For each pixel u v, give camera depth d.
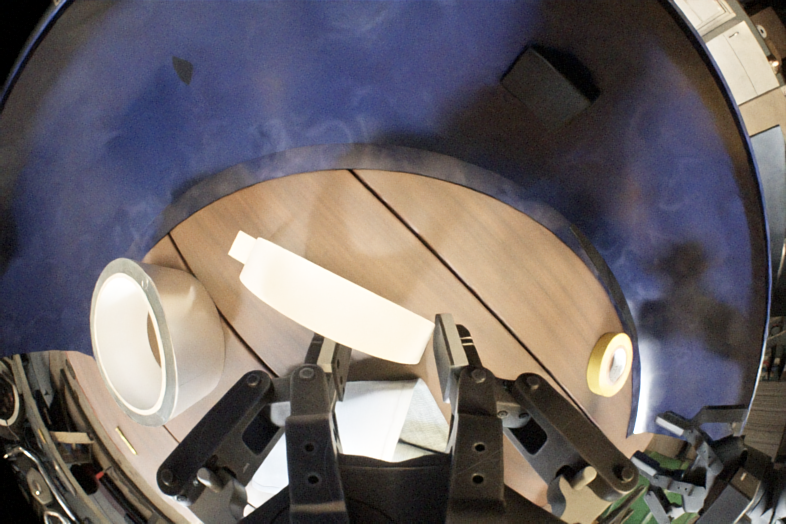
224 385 0.145
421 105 0.162
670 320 0.204
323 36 0.093
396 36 0.102
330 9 0.074
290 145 0.169
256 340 0.157
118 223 0.103
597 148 0.153
